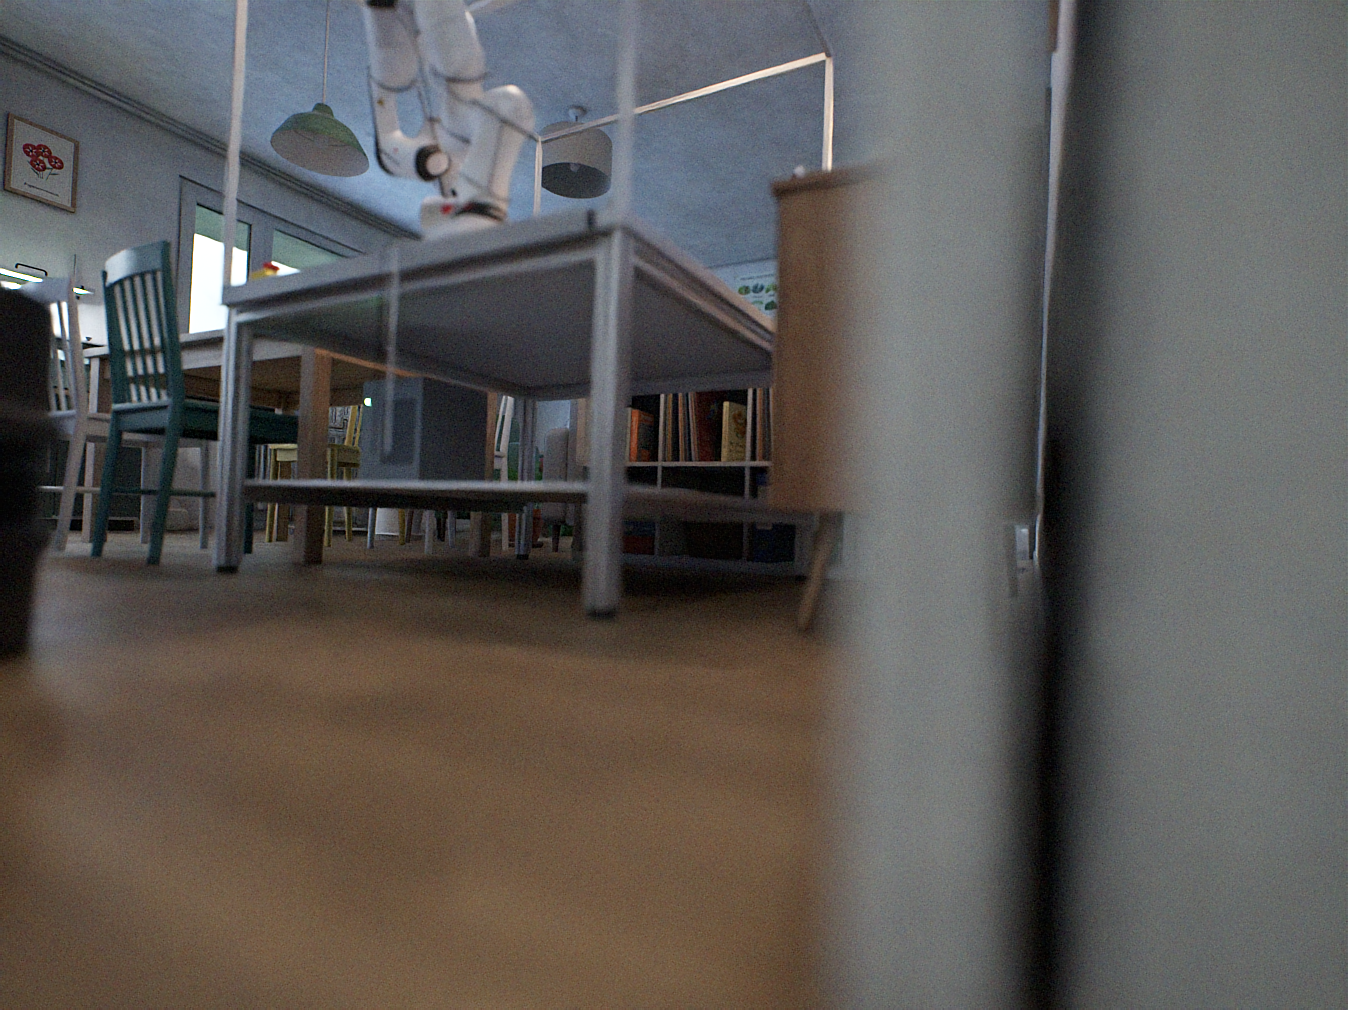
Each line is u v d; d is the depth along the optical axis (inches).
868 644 8.31
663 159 173.63
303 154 112.01
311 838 14.46
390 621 42.87
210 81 148.74
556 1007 9.77
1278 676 5.60
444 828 15.16
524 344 80.15
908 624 8.17
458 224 56.62
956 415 7.42
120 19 130.59
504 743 20.92
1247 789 5.67
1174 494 5.98
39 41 137.82
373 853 13.94
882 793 8.21
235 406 68.55
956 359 7.45
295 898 12.23
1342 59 5.55
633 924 11.84
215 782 17.16
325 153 113.41
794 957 11.11
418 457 71.18
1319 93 5.61
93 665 28.66
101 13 129.17
